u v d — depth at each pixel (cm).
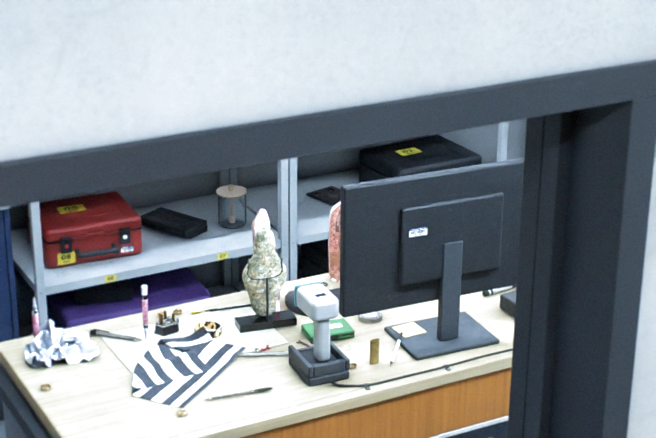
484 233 332.5
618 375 149.7
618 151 140.9
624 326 147.6
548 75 132.8
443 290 332.9
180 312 352.2
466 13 126.1
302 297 319.4
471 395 333.0
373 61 123.2
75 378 322.2
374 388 319.3
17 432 333.5
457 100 127.8
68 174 112.5
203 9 114.0
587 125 144.5
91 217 483.6
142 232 508.1
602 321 148.0
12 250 492.5
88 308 492.4
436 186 324.1
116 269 478.7
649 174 142.0
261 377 323.5
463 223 329.0
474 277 337.6
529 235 157.0
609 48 135.1
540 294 154.6
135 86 113.5
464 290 337.7
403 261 326.0
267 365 328.7
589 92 134.8
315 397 315.3
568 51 132.9
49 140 111.6
